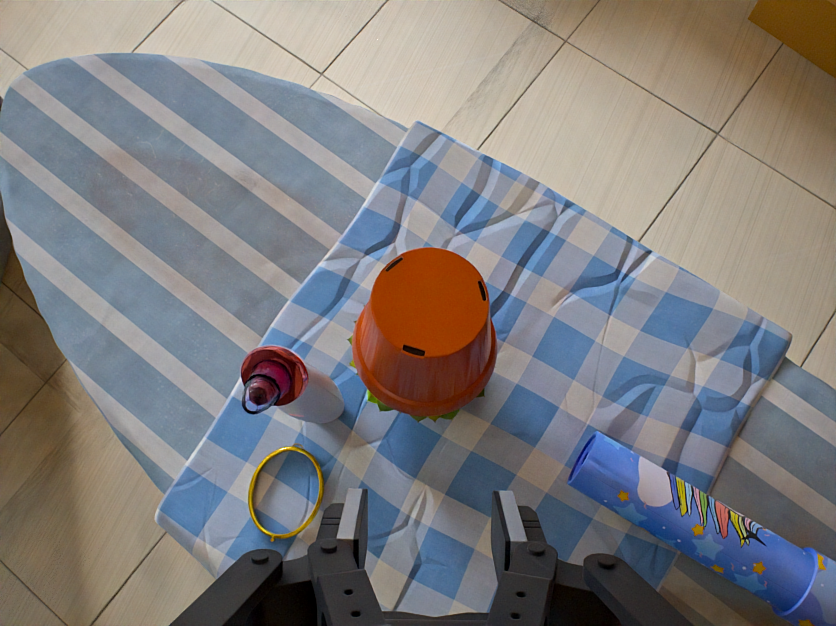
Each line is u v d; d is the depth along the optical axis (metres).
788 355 1.445
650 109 1.605
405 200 0.583
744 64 1.629
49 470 1.432
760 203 1.536
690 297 0.549
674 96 1.612
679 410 0.530
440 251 0.445
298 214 0.584
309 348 0.552
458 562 0.506
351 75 1.654
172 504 0.523
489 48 1.662
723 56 1.636
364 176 0.591
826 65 1.601
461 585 0.502
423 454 0.527
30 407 1.469
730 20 1.661
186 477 0.528
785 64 1.626
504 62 1.651
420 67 1.654
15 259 1.559
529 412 0.533
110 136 0.609
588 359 0.542
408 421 0.534
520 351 0.546
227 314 0.563
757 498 0.512
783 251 1.505
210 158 0.600
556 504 0.514
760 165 1.560
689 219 1.531
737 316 0.545
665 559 0.502
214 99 0.615
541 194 0.579
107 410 0.546
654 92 1.616
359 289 0.564
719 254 1.508
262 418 0.539
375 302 0.431
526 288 0.559
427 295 0.434
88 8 1.731
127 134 0.609
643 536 0.507
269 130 0.605
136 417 0.543
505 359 0.544
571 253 0.566
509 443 0.527
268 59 1.675
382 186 0.587
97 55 0.633
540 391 0.537
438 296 0.434
